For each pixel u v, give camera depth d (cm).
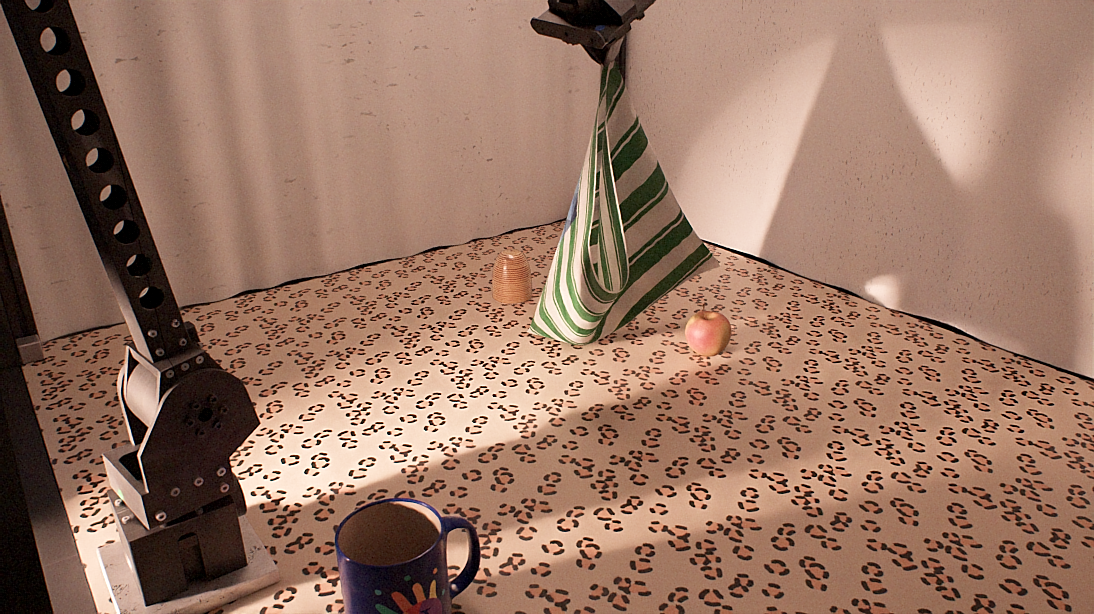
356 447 90.0
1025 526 77.2
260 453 88.9
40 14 51.2
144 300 64.1
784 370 106.2
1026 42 100.2
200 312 123.6
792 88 129.6
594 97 160.3
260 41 120.4
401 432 92.8
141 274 63.3
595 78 158.9
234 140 122.2
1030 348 108.8
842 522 78.0
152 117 114.8
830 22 121.6
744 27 135.0
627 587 70.2
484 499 81.5
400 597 59.3
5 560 140.8
